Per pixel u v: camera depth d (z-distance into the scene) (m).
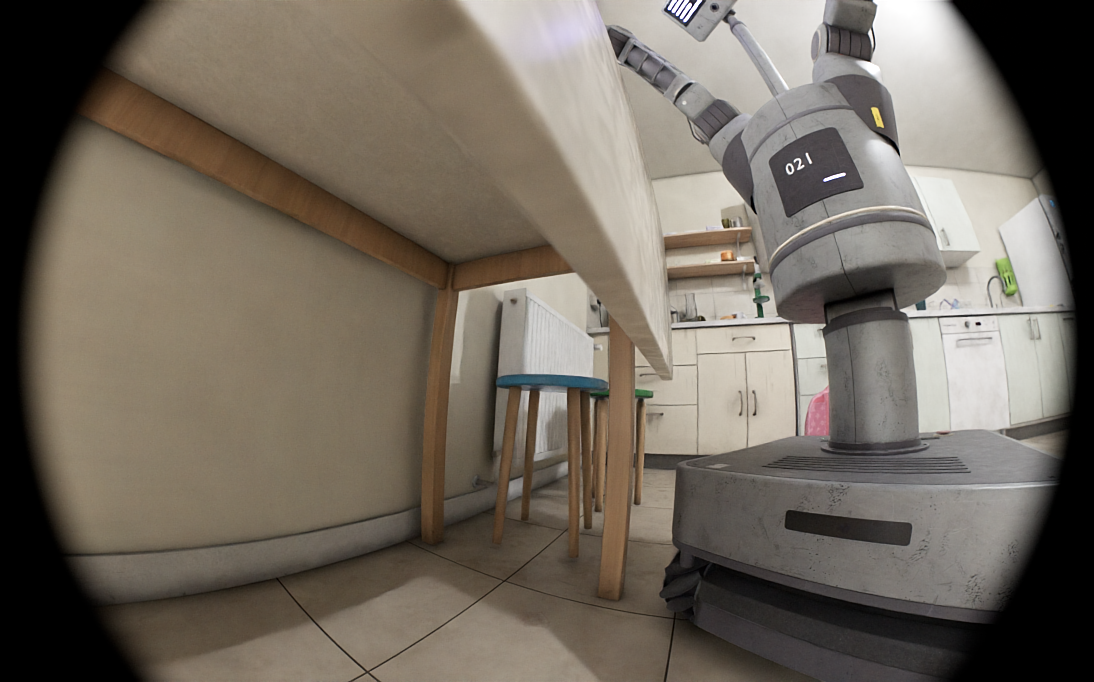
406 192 0.495
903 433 0.292
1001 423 0.708
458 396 0.901
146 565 0.168
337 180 0.440
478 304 1.013
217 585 0.256
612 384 0.549
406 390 0.724
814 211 0.378
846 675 0.135
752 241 2.219
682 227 2.509
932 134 1.141
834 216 0.346
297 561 0.398
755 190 0.533
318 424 0.505
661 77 0.712
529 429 0.890
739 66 1.385
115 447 0.177
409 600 0.410
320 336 0.523
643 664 0.286
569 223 0.095
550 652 0.321
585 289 2.100
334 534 0.483
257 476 0.379
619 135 0.162
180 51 0.128
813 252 0.385
